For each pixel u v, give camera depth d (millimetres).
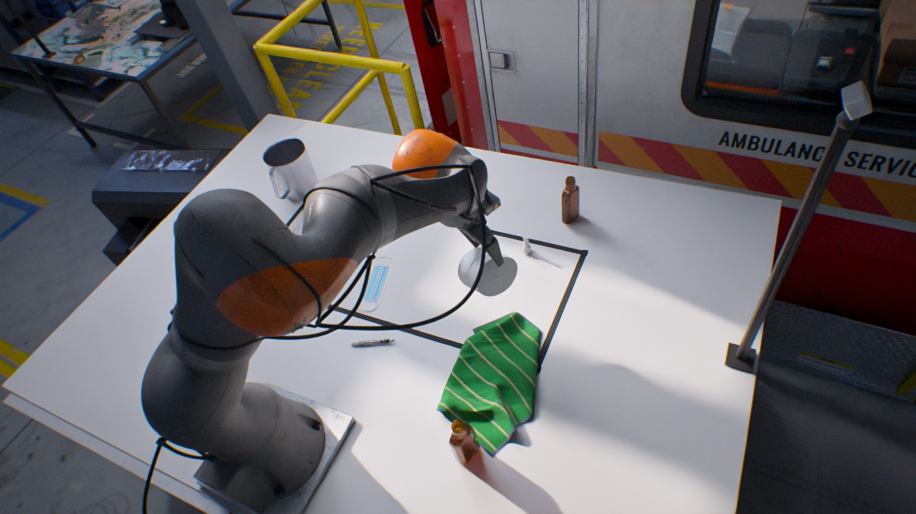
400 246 1693
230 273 680
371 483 1247
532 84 1971
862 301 2034
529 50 1871
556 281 1522
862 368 2022
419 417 1330
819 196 882
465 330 1466
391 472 1256
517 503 1173
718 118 1742
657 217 1611
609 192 1704
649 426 1233
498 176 1825
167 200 2551
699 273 1468
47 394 1541
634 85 1794
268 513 1220
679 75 1700
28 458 2406
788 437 1987
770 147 1742
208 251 686
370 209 817
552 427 1265
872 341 1924
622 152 2017
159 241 1877
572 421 1267
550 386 1329
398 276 1619
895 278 1896
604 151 2051
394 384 1397
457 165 915
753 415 2055
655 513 1120
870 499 1824
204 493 1291
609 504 1144
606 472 1185
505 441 1259
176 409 944
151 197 2571
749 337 1221
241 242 688
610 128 1963
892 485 1840
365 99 3783
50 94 3587
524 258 1590
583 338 1398
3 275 3200
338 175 844
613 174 1750
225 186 2013
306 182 1847
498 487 1199
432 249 1666
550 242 1613
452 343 1447
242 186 1998
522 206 1722
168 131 3908
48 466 2366
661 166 1986
